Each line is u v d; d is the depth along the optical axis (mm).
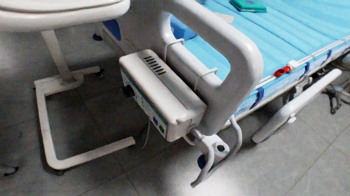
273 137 1218
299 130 1283
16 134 1010
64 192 852
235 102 390
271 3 1219
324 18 1169
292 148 1178
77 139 1045
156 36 519
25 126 1047
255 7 1031
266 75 671
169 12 425
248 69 320
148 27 532
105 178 927
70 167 935
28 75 1313
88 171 937
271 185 1001
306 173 1068
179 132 463
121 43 787
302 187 1008
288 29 967
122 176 946
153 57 518
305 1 1270
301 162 1115
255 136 915
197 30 374
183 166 1020
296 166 1094
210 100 452
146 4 482
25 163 916
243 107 606
